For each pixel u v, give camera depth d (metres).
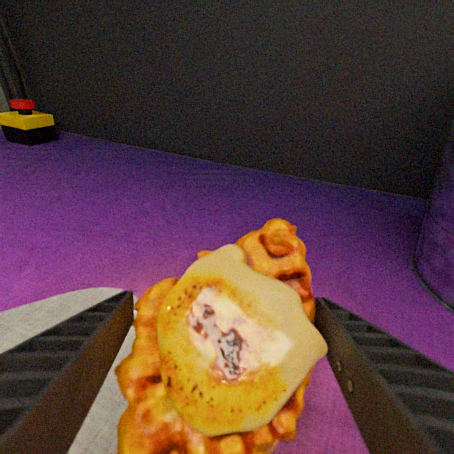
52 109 0.807
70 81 0.747
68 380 0.091
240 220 0.449
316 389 0.235
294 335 0.128
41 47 0.743
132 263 0.356
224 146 0.644
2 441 0.071
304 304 0.141
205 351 0.126
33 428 0.078
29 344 0.105
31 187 0.523
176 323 0.132
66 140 0.759
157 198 0.504
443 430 0.078
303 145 0.576
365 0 0.467
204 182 0.568
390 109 0.500
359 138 0.534
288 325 0.130
